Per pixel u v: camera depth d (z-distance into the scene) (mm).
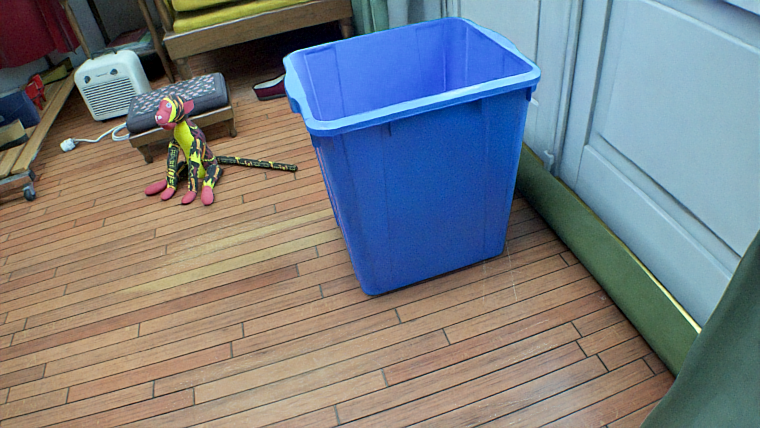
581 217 950
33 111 1557
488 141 755
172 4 1570
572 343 811
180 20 1495
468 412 742
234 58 2049
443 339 853
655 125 773
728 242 678
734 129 612
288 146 1417
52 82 1914
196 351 892
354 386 802
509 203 884
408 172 750
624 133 861
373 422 748
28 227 1275
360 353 851
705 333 462
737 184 633
